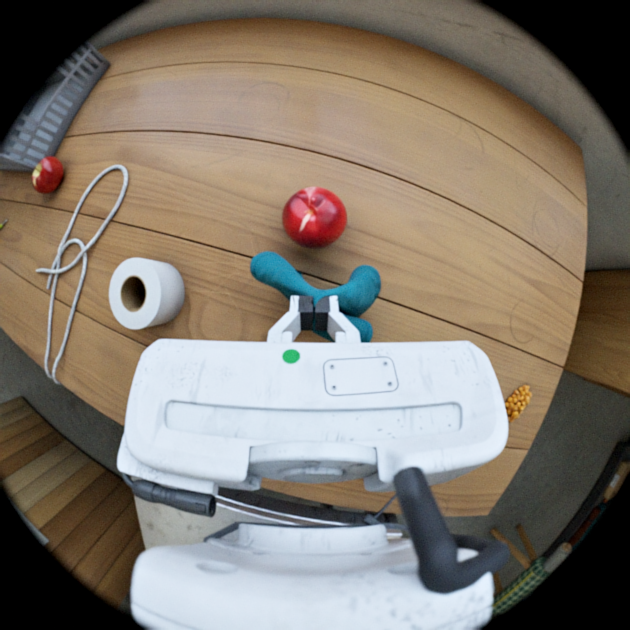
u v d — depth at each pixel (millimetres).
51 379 1210
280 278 216
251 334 335
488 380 119
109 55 294
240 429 111
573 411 1145
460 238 319
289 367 131
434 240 321
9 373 1236
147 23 267
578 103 203
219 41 297
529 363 330
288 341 152
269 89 307
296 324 172
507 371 332
